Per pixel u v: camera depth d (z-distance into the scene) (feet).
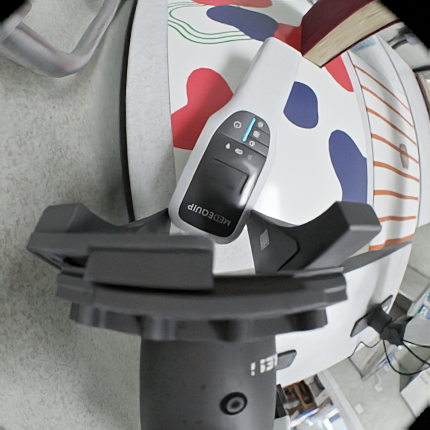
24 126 0.188
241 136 0.398
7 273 0.165
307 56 0.446
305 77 0.502
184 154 0.576
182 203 0.432
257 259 0.413
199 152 0.407
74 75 0.298
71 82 0.298
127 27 0.526
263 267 0.369
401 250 0.860
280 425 0.410
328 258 0.179
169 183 0.603
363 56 0.414
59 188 0.340
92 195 0.508
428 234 2.185
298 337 0.928
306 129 0.568
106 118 0.573
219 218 0.447
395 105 0.499
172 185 0.606
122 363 0.492
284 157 0.595
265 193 0.626
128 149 0.566
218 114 0.394
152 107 0.529
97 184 0.542
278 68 0.340
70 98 0.319
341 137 0.577
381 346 2.504
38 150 0.249
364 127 0.567
